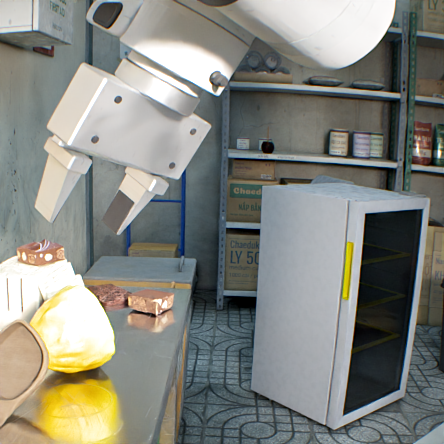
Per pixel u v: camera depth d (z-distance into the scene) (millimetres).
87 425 631
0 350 675
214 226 3945
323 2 315
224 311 3651
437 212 3738
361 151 3338
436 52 3386
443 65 3408
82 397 693
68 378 741
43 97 1707
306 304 2251
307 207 2150
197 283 4086
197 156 3804
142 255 3588
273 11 319
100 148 446
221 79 419
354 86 3250
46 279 876
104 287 1086
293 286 2286
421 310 3457
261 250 2381
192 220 3948
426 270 3407
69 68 1948
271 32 344
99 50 3632
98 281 1998
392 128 3570
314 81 3223
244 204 3485
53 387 716
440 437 634
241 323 3449
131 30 420
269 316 2420
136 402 683
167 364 786
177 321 946
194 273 2203
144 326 922
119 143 454
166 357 808
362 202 1978
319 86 3169
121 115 436
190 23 397
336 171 3735
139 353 820
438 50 3379
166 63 411
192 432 2273
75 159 435
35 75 1615
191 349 3066
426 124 3254
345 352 2152
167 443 1178
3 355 674
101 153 450
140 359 801
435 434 640
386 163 3267
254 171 3509
